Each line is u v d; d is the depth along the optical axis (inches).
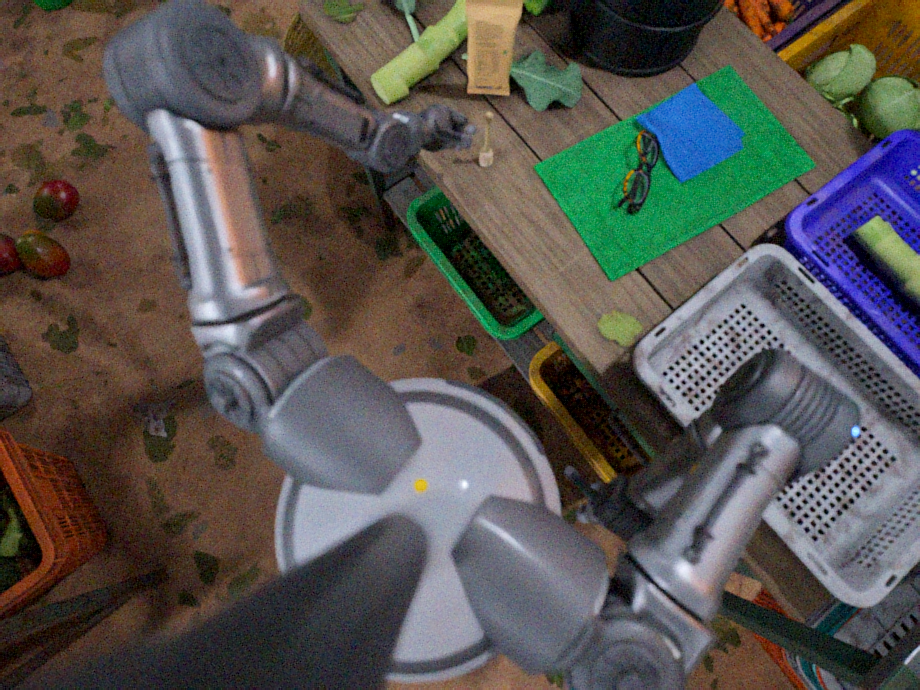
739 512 14.79
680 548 14.55
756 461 14.81
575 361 33.82
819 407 15.08
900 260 27.97
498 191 31.02
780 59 33.71
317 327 61.34
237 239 15.15
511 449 16.01
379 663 5.26
